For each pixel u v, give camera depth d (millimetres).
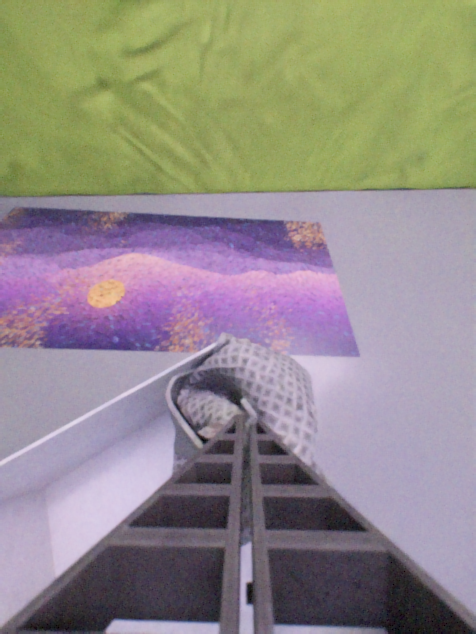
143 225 366
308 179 434
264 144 369
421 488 192
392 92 326
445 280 333
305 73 298
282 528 52
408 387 240
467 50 299
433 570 165
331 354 256
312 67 293
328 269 332
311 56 284
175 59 273
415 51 291
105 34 250
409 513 182
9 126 310
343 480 192
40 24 238
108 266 313
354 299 303
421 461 203
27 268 303
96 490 179
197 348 252
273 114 334
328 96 323
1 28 238
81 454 163
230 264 327
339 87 316
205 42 262
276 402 114
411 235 389
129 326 263
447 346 271
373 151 399
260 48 275
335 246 362
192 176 401
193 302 286
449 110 358
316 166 413
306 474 58
